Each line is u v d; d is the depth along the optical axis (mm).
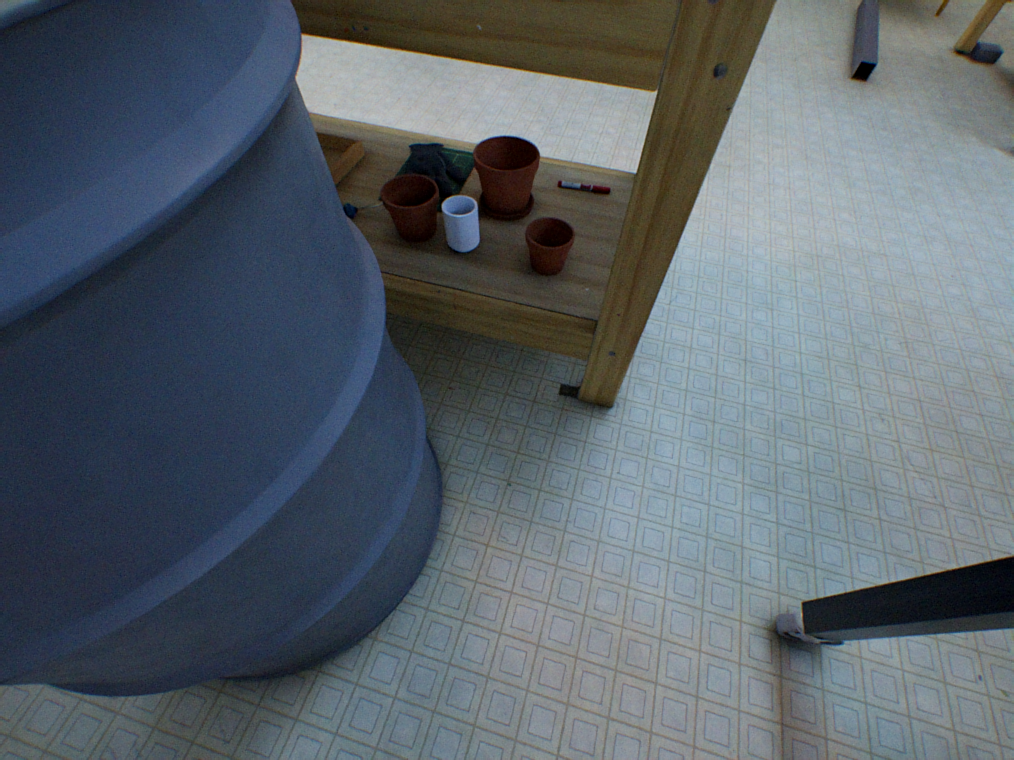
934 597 496
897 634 577
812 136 1786
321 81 1905
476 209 907
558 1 458
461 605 831
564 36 482
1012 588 418
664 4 438
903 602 535
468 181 1126
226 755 705
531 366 1131
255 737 718
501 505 935
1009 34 2434
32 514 227
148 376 235
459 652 790
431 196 977
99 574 285
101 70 174
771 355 1175
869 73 2052
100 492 247
